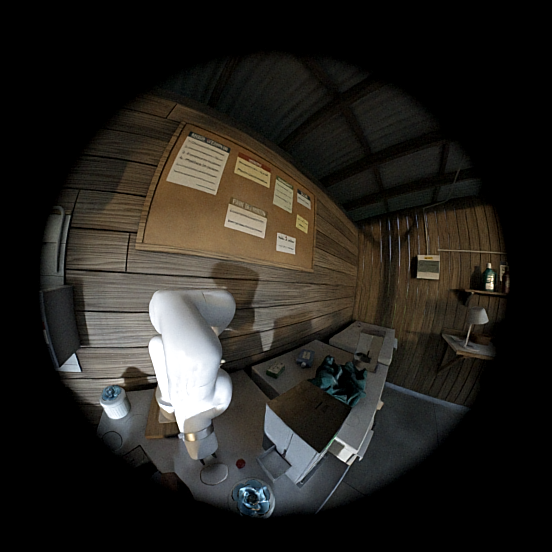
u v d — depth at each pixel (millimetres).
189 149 346
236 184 510
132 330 315
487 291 380
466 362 494
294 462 131
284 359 702
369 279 1568
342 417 164
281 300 772
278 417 176
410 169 698
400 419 641
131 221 289
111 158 179
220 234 501
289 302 818
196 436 147
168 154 300
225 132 427
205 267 488
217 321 231
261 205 609
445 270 816
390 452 382
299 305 884
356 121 464
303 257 847
